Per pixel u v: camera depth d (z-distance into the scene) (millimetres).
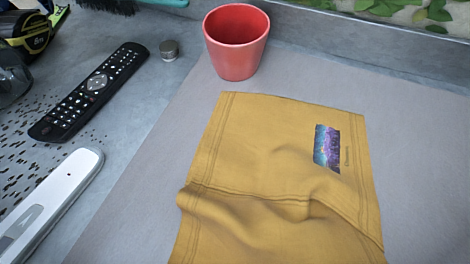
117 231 286
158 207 298
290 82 445
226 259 262
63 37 522
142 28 551
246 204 285
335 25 467
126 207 299
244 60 401
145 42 517
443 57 432
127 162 338
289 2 484
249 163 333
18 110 396
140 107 403
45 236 292
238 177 316
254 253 247
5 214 313
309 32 494
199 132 371
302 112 397
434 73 453
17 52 440
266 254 244
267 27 409
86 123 378
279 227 249
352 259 260
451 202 321
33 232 285
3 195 324
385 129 381
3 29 430
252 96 418
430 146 364
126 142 358
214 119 385
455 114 405
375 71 473
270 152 347
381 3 432
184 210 272
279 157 334
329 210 298
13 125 380
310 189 288
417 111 406
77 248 283
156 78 448
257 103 408
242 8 463
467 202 325
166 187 314
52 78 441
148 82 441
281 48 509
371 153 352
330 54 504
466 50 413
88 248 282
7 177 335
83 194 312
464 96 432
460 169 348
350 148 355
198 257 268
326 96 425
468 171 348
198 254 269
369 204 299
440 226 305
